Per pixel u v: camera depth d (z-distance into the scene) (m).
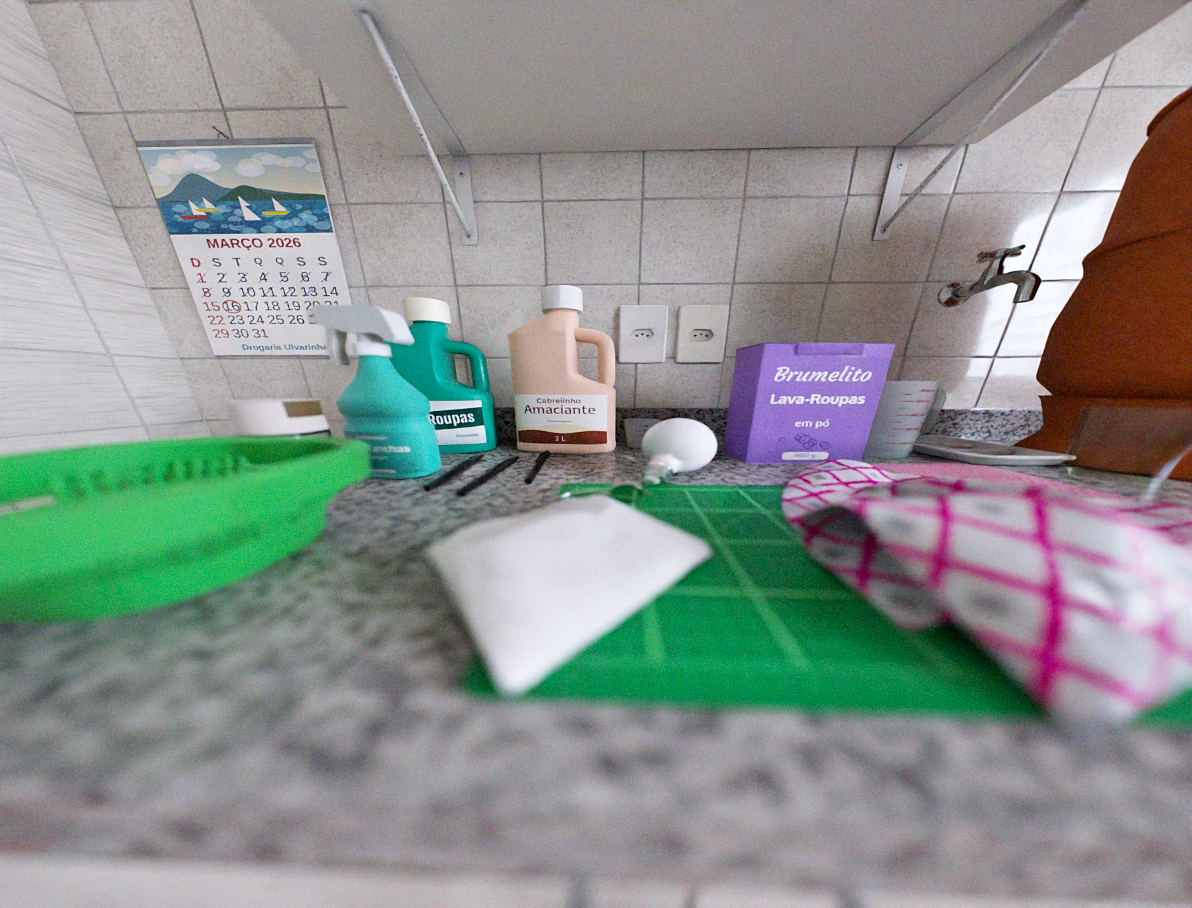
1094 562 0.112
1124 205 0.355
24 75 0.427
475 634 0.119
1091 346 0.364
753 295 0.520
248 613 0.137
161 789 0.078
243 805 0.077
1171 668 0.095
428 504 0.262
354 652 0.117
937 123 0.408
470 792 0.077
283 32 0.305
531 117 0.402
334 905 0.152
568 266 0.513
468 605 0.117
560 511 0.182
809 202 0.476
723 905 0.140
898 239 0.488
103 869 0.146
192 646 0.120
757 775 0.080
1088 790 0.077
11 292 0.419
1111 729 0.091
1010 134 0.443
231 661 0.113
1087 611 0.101
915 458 0.426
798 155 0.458
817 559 0.175
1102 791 0.077
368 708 0.097
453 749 0.086
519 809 0.075
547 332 0.399
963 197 0.469
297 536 0.181
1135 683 0.090
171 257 0.526
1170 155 0.318
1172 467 0.330
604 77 0.349
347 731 0.090
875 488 0.207
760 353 0.359
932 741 0.088
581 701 0.098
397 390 0.308
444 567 0.135
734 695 0.098
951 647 0.117
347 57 0.328
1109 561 0.113
